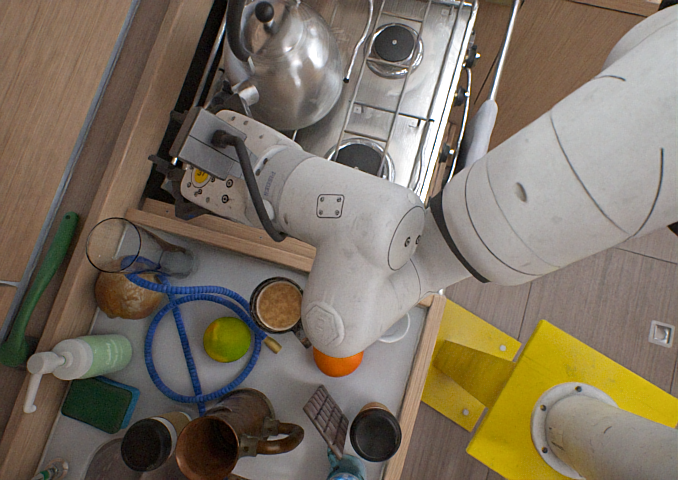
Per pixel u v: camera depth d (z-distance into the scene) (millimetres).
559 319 1494
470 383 953
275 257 653
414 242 336
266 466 628
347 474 545
